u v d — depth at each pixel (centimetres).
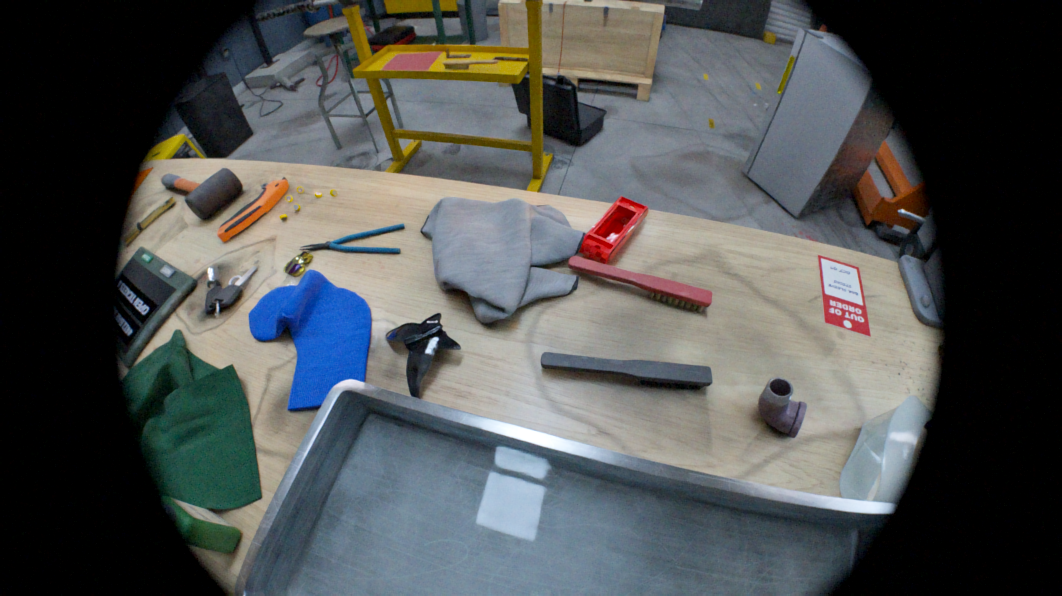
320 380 41.4
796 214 181.8
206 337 46.5
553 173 211.3
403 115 261.7
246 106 302.3
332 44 385.7
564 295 48.3
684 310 46.3
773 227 180.9
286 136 257.2
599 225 51.3
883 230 169.5
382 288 50.2
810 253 51.3
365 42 162.2
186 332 47.1
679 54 319.5
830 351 42.0
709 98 264.8
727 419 38.0
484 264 45.7
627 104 258.7
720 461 35.6
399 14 418.9
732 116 248.4
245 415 39.7
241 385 40.8
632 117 247.2
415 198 61.2
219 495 34.2
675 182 203.4
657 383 40.1
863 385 39.1
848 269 49.3
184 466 35.6
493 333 45.3
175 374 39.6
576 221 56.5
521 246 47.6
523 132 239.0
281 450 37.5
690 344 43.5
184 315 48.9
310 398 40.1
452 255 46.0
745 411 38.4
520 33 258.2
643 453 36.5
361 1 442.6
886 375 39.5
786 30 349.0
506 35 260.5
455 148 230.9
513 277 44.9
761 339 43.4
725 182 202.9
